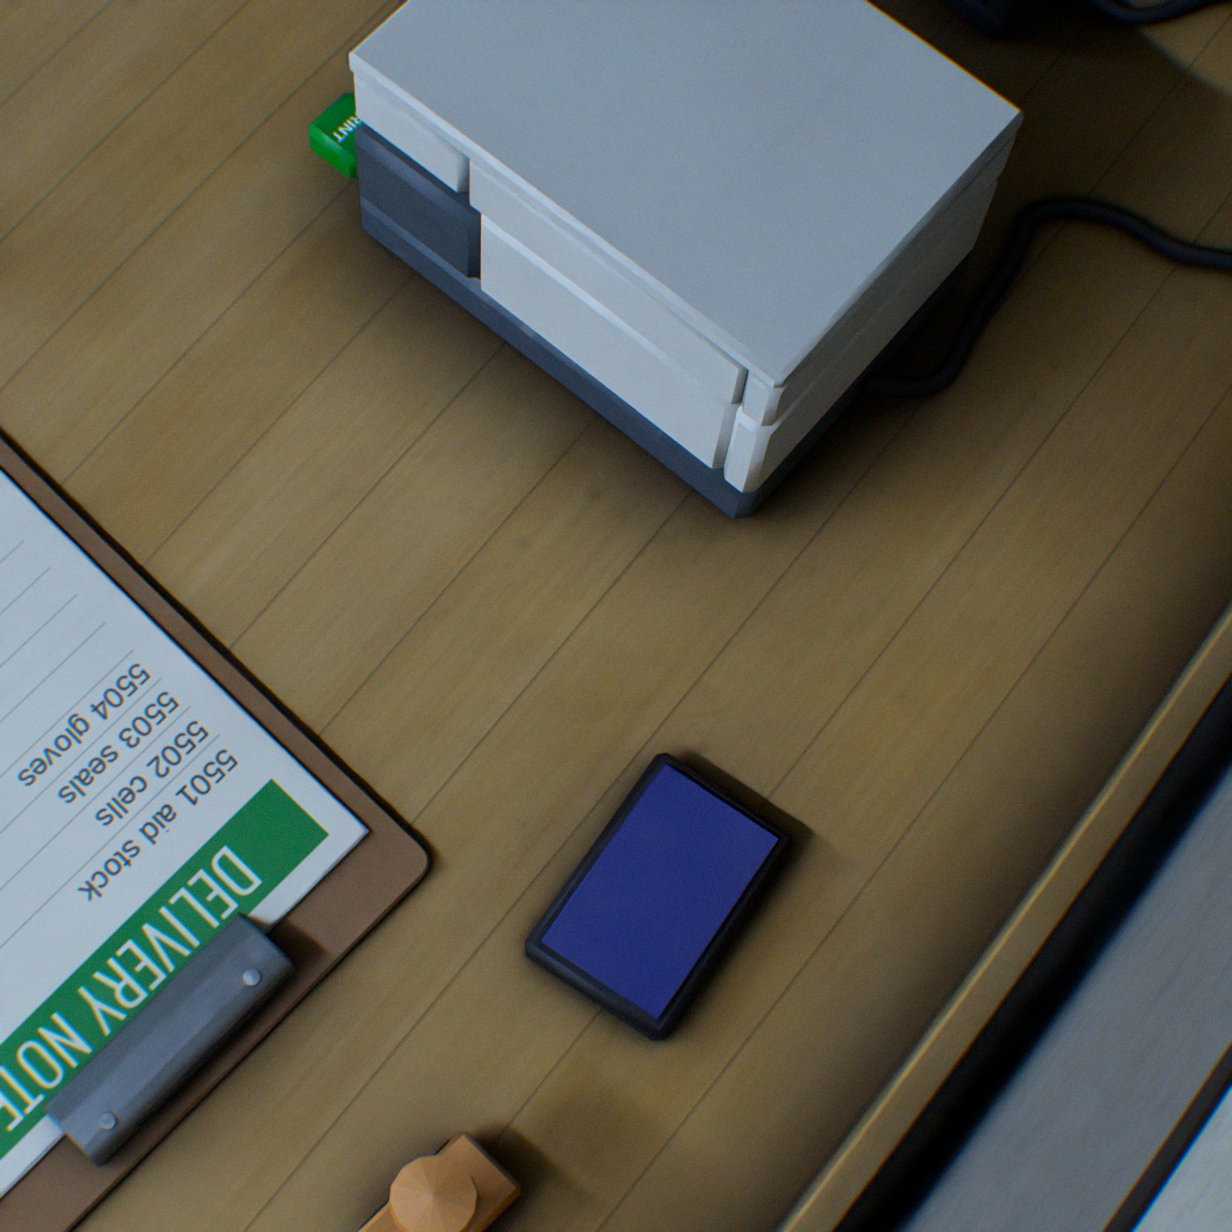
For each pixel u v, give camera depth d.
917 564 0.872
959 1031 0.748
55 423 0.874
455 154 0.793
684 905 0.805
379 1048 0.796
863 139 0.789
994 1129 0.699
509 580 0.861
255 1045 0.792
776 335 0.759
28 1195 0.766
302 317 0.896
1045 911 0.764
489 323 0.886
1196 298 0.922
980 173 0.802
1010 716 0.852
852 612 0.864
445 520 0.868
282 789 0.821
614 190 0.776
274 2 0.950
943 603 0.867
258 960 0.786
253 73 0.936
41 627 0.838
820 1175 0.766
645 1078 0.797
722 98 0.792
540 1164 0.784
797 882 0.826
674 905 0.805
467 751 0.836
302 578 0.857
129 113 0.926
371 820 0.821
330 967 0.802
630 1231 0.778
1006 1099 0.731
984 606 0.868
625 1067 0.798
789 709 0.849
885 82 0.799
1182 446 0.897
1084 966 0.806
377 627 0.852
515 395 0.889
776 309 0.763
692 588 0.864
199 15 0.945
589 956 0.797
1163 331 0.915
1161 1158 0.389
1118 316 0.917
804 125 0.790
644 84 0.792
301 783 0.822
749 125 0.789
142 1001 0.791
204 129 0.925
